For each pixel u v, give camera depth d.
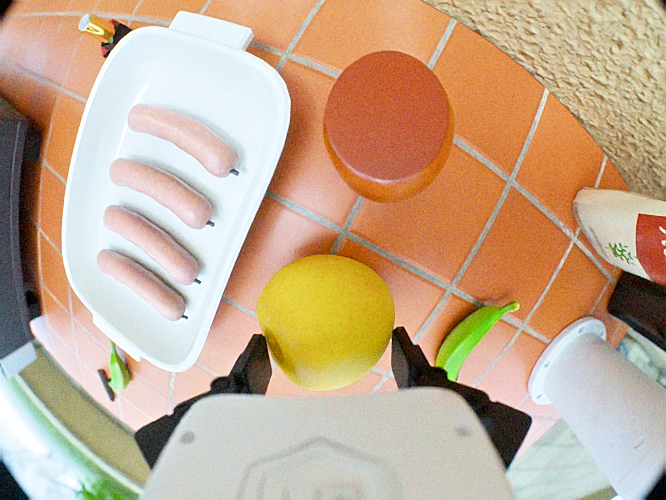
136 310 0.197
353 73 0.117
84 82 0.159
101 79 0.121
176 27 0.113
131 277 0.172
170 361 0.176
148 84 0.156
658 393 0.075
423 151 0.110
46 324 0.247
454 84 0.154
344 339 0.112
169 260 0.165
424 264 0.186
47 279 0.222
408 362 0.108
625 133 0.114
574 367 0.164
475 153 0.165
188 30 0.114
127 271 0.173
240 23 0.149
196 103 0.160
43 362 1.420
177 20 0.112
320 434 0.058
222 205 0.177
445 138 0.108
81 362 0.254
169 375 0.232
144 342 0.180
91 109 0.128
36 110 0.164
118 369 0.217
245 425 0.061
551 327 0.195
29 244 0.212
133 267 0.178
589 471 1.686
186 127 0.142
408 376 0.106
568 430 1.320
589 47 0.083
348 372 0.116
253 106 0.160
